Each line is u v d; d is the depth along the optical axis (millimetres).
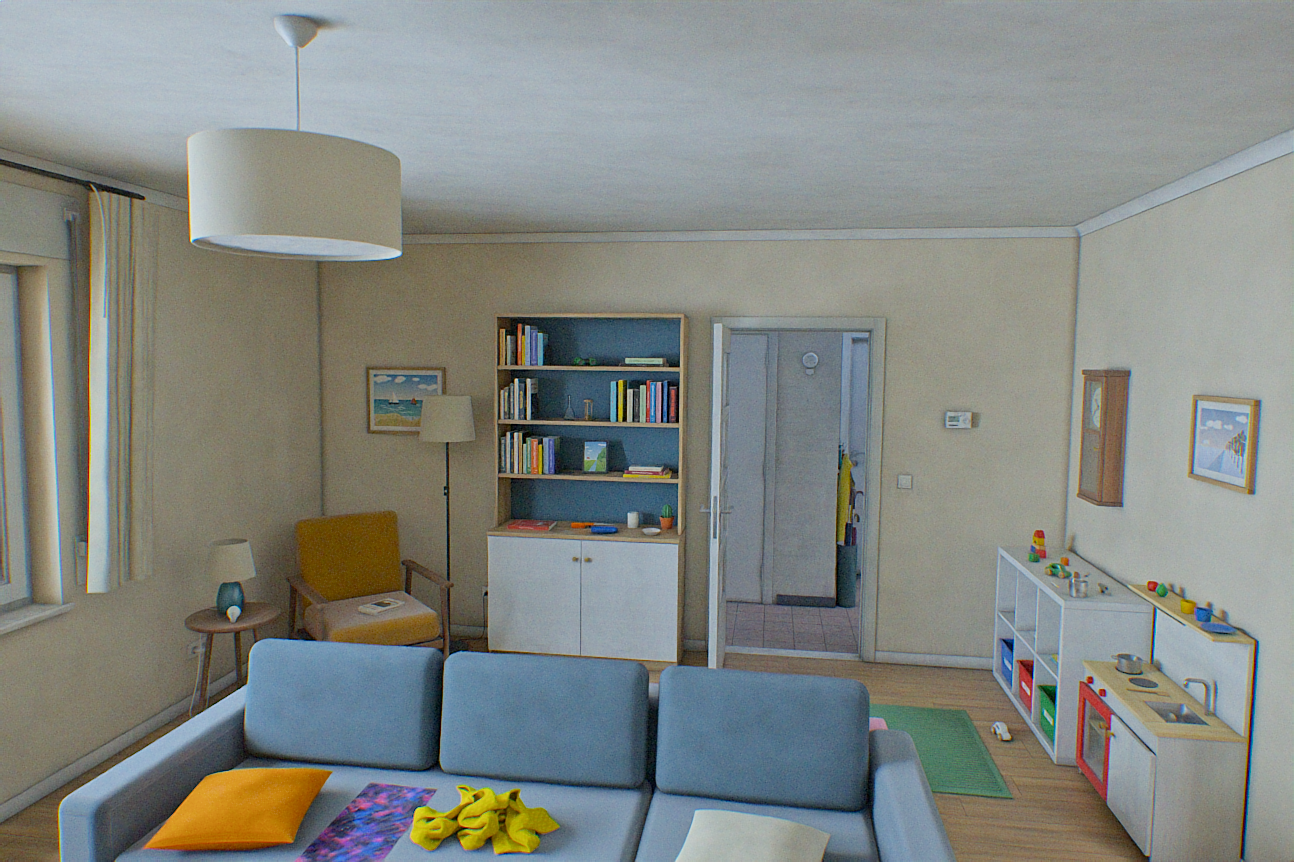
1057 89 2356
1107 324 4334
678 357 5134
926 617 5044
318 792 2611
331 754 2804
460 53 2125
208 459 4438
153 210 3716
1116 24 1898
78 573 3612
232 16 1906
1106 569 4276
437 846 2393
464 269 5316
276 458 5048
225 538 4591
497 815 2453
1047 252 4786
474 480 5413
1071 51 2066
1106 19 1871
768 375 6153
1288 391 2799
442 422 4991
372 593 4946
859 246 4940
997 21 1888
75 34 2025
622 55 2126
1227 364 3179
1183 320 3529
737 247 5048
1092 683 3615
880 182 3616
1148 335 3856
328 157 1784
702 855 2185
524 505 5356
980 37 1983
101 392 3524
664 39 2016
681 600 5059
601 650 4931
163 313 4088
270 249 2090
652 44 2050
